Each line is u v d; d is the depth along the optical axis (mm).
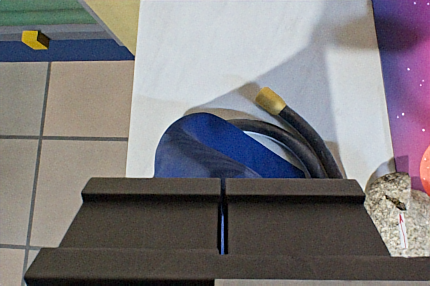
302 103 382
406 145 357
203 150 250
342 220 57
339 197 60
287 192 60
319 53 388
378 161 361
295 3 401
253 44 400
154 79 409
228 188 61
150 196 60
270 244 52
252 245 52
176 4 421
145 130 401
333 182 63
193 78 403
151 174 392
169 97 403
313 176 354
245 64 397
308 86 384
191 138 315
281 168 372
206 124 372
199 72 403
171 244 52
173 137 319
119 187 61
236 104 391
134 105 407
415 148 355
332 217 57
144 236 54
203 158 219
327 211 59
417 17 376
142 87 410
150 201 61
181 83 404
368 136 367
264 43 398
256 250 51
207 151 246
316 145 356
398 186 320
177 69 407
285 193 60
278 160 374
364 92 375
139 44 419
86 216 58
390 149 362
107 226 55
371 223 56
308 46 391
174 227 55
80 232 54
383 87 373
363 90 375
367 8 389
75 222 56
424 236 302
